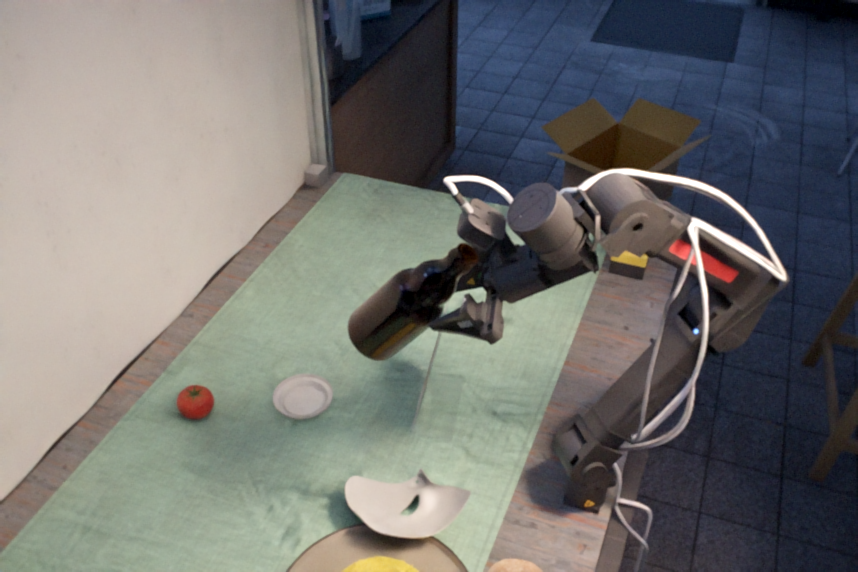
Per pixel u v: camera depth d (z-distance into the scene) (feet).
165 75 4.472
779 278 3.242
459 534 3.862
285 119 5.792
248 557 3.766
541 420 4.410
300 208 6.005
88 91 3.938
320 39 5.703
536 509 3.972
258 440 4.307
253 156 5.514
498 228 2.974
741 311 3.324
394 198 6.098
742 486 7.527
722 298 3.427
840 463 7.723
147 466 4.173
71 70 3.805
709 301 3.432
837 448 7.304
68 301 4.151
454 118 11.960
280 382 4.635
